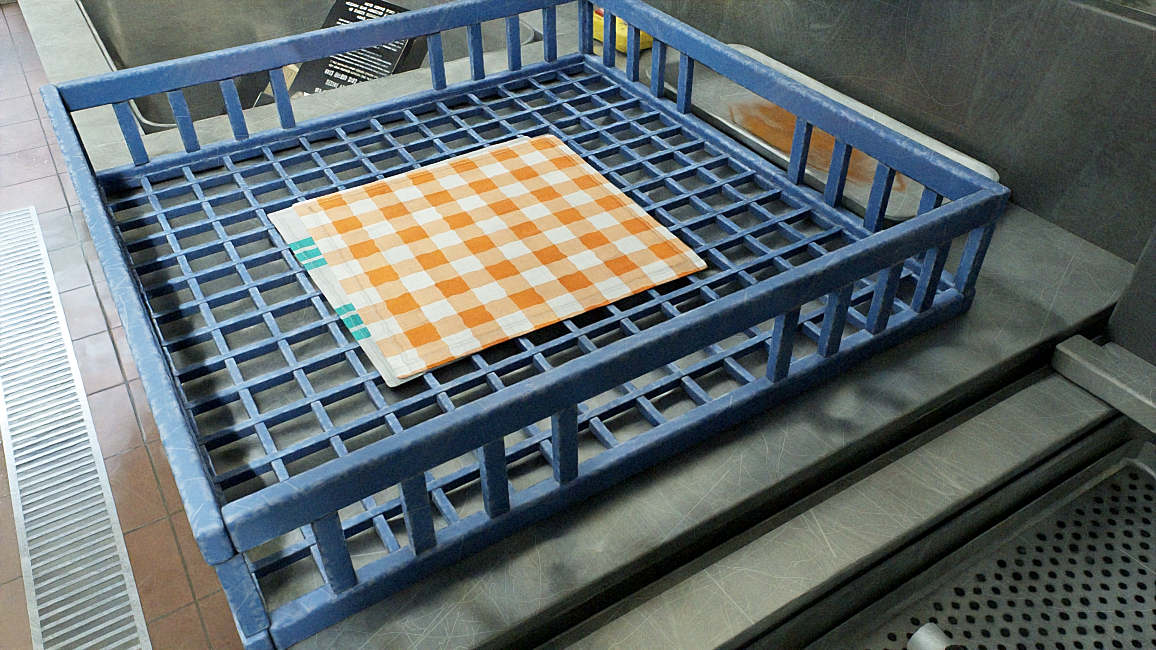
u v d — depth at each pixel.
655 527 0.474
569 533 0.471
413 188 0.725
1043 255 0.665
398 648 0.421
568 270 0.633
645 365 0.450
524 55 0.971
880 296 0.546
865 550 0.486
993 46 0.693
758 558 0.482
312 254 0.655
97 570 1.462
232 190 0.729
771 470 0.504
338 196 0.717
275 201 0.715
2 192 2.403
